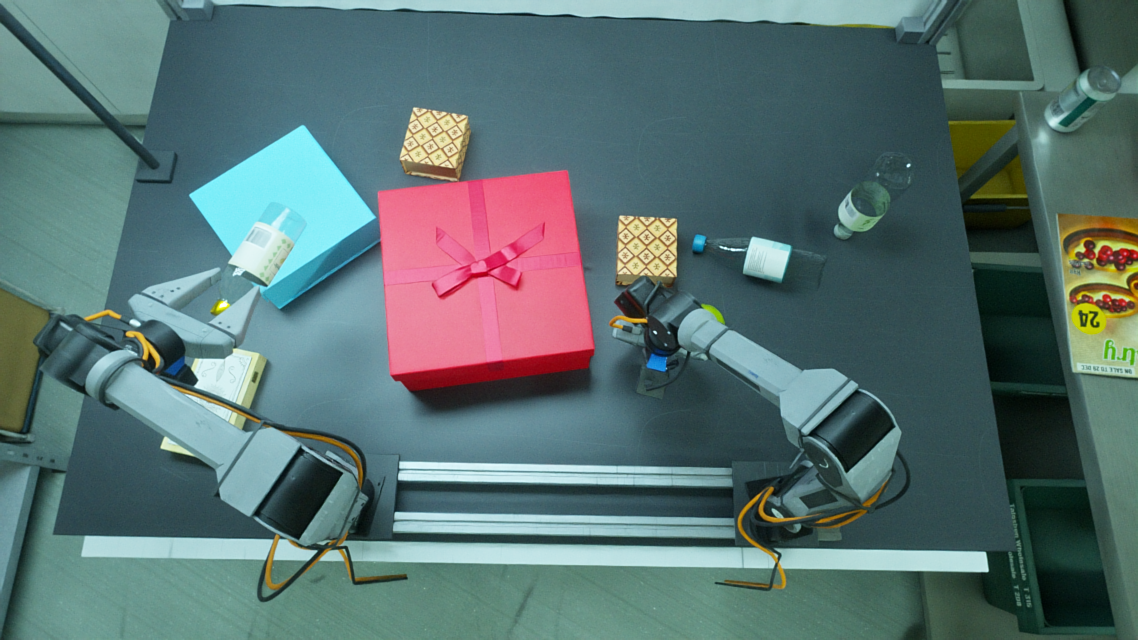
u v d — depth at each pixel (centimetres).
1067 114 126.2
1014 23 211.1
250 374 118.7
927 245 132.9
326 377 122.3
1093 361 116.9
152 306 90.5
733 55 144.5
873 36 146.9
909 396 124.1
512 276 113.5
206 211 122.2
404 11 160.5
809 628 186.5
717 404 122.7
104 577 185.4
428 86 140.3
